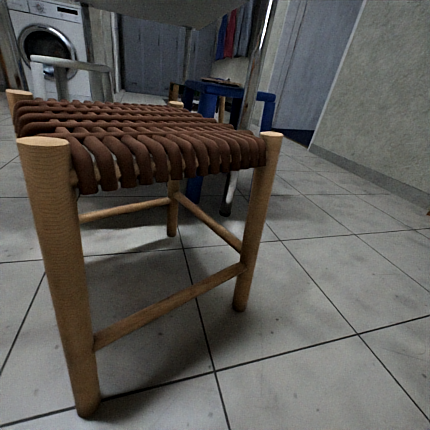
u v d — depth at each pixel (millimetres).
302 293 574
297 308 532
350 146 1599
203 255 647
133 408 336
